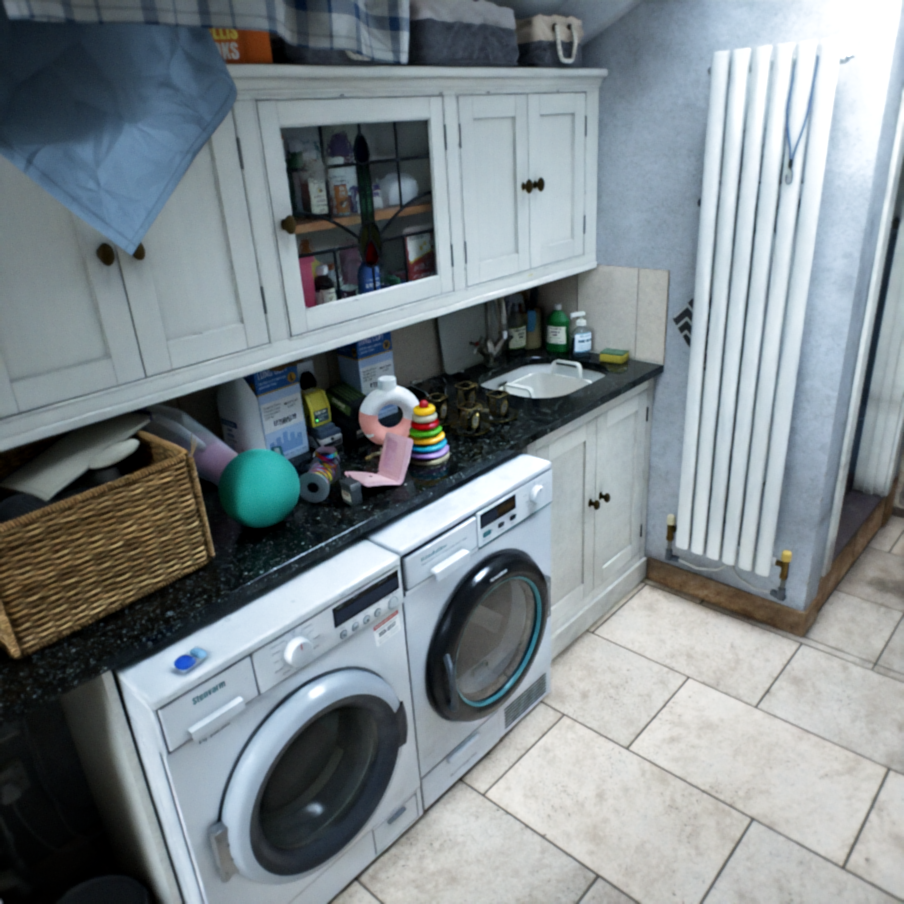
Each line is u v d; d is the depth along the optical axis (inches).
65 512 51.51
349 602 62.29
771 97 79.19
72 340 55.95
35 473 58.41
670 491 109.95
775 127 79.81
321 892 69.36
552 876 72.55
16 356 53.37
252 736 58.76
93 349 57.24
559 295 111.29
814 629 104.19
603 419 97.21
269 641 56.67
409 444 73.22
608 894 70.52
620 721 90.54
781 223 82.66
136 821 61.54
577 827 77.38
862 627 103.97
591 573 105.00
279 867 61.33
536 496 79.20
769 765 83.18
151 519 56.70
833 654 99.27
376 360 87.75
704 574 110.85
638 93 93.30
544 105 89.11
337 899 71.68
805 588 100.54
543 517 83.28
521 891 71.33
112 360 58.14
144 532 56.42
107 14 21.66
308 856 64.17
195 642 55.83
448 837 77.22
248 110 61.58
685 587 113.36
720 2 83.57
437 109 76.77
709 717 90.28
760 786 80.69
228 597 57.67
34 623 51.66
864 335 89.52
